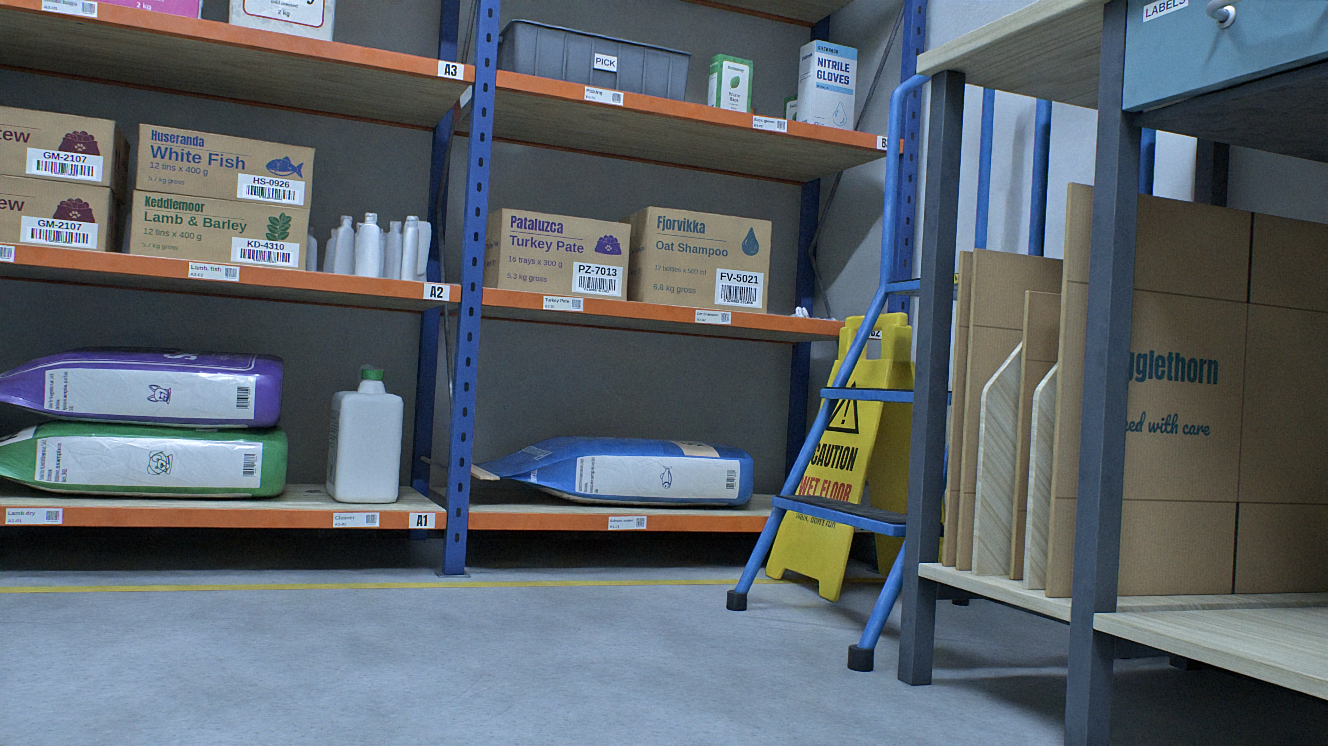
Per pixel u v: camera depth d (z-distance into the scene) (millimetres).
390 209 2586
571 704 1322
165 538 2385
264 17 2063
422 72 2101
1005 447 1440
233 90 2335
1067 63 1465
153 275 1926
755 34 2949
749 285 2425
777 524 1994
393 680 1380
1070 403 1291
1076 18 1298
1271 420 1418
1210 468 1378
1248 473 1403
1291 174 1651
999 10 2322
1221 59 1089
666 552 2628
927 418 1513
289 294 2274
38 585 1820
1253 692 1588
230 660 1427
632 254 2430
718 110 2340
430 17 2618
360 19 2556
